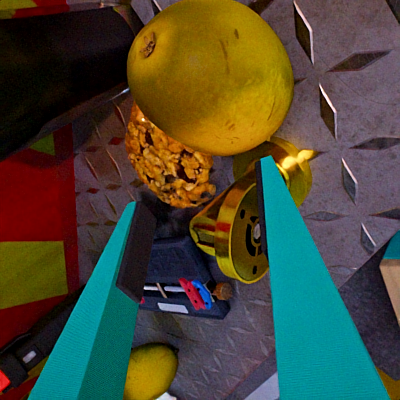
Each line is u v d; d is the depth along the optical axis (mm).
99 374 83
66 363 84
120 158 332
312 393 56
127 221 114
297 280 71
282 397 58
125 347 94
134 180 336
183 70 135
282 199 89
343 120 190
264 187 95
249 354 371
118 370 89
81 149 365
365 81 174
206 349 425
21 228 387
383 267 425
